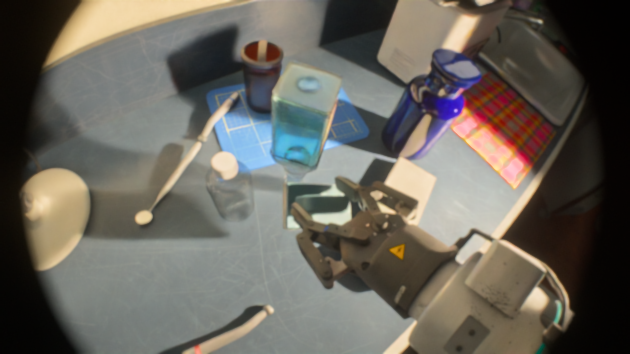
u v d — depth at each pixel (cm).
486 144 58.1
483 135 59.4
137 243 36.4
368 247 24.2
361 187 30.3
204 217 40.1
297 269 38.3
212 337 32.1
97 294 31.9
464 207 48.3
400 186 45.9
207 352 30.3
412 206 27.3
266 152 47.5
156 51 42.2
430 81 39.3
